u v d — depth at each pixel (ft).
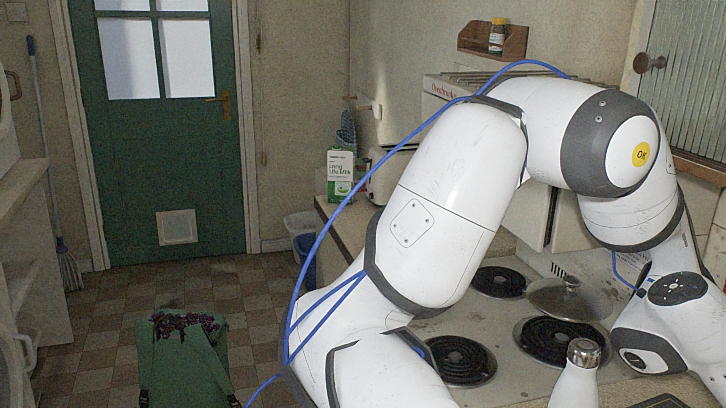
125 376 8.047
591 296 3.841
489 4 5.775
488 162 1.672
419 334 4.109
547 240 3.162
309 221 11.716
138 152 10.454
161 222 11.032
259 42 10.255
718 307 2.228
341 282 1.860
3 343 5.691
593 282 4.311
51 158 10.008
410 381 1.624
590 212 2.190
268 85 10.672
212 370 6.314
